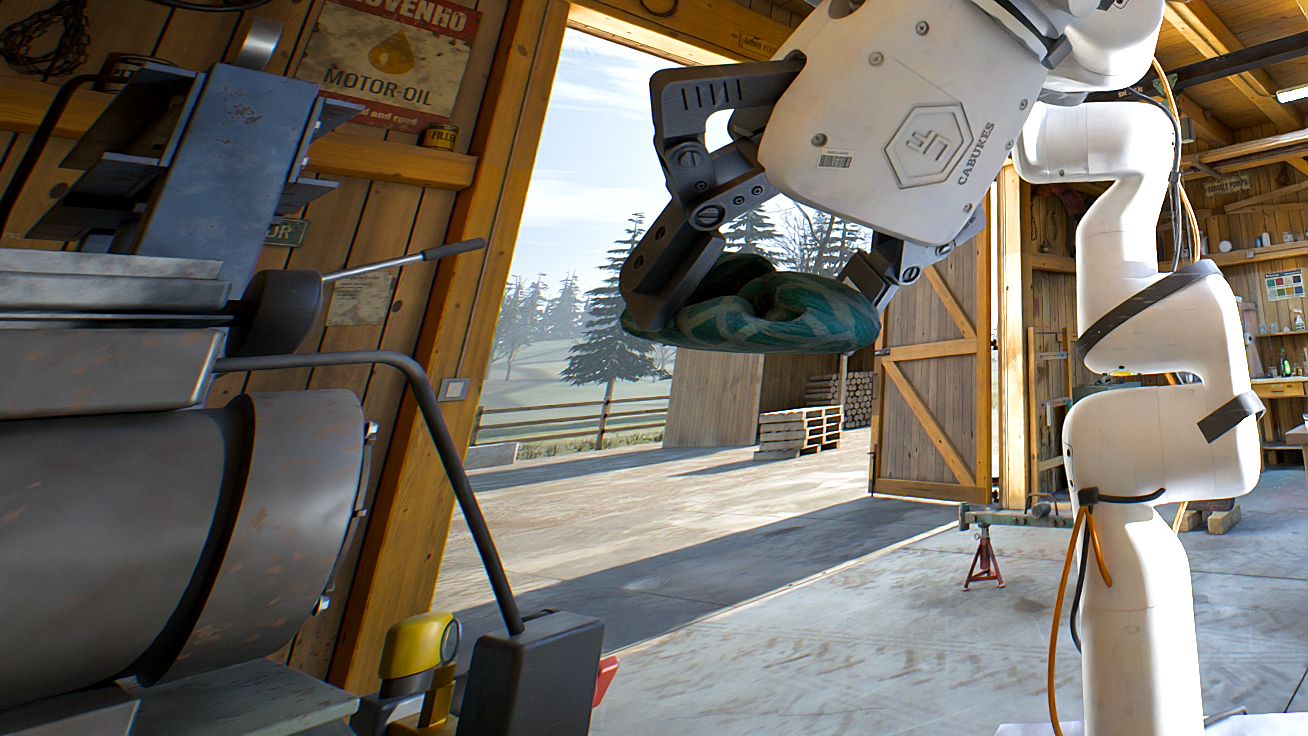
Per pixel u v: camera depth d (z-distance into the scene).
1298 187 7.187
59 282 0.470
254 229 0.921
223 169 0.909
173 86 0.922
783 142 0.220
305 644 2.301
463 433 2.634
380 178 2.670
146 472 0.347
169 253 0.857
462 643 3.359
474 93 3.030
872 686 2.543
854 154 0.237
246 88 0.942
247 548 0.359
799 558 4.486
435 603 4.104
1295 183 7.397
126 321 0.498
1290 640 2.654
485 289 2.785
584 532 5.959
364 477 0.415
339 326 2.525
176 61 2.325
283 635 0.380
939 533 4.889
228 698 0.374
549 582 4.380
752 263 0.282
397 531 2.426
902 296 7.118
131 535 0.334
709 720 2.379
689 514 6.436
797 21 4.701
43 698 0.334
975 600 3.404
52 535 0.317
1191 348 0.588
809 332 0.240
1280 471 6.260
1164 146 0.669
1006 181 6.451
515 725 0.473
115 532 0.331
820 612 3.408
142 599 0.335
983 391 5.945
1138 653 0.491
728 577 4.166
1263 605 3.037
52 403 0.338
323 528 0.382
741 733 2.272
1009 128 0.292
